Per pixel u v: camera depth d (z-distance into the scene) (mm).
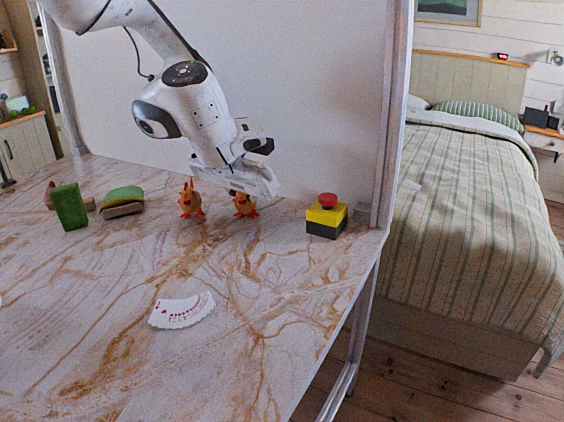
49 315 467
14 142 1843
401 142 599
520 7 1763
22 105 1982
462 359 1040
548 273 764
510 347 913
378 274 1028
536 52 1845
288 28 610
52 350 406
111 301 503
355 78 595
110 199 756
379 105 597
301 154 738
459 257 883
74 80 1075
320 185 751
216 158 543
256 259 601
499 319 842
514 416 875
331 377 1103
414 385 1045
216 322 469
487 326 930
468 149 1532
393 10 467
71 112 1169
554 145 1839
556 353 755
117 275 563
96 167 1082
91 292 521
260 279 552
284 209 766
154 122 490
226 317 477
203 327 460
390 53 505
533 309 769
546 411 867
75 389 355
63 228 690
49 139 2075
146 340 436
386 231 671
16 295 503
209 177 662
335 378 1099
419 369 1102
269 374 390
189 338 441
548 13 1686
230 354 418
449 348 1050
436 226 942
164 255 617
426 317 1043
